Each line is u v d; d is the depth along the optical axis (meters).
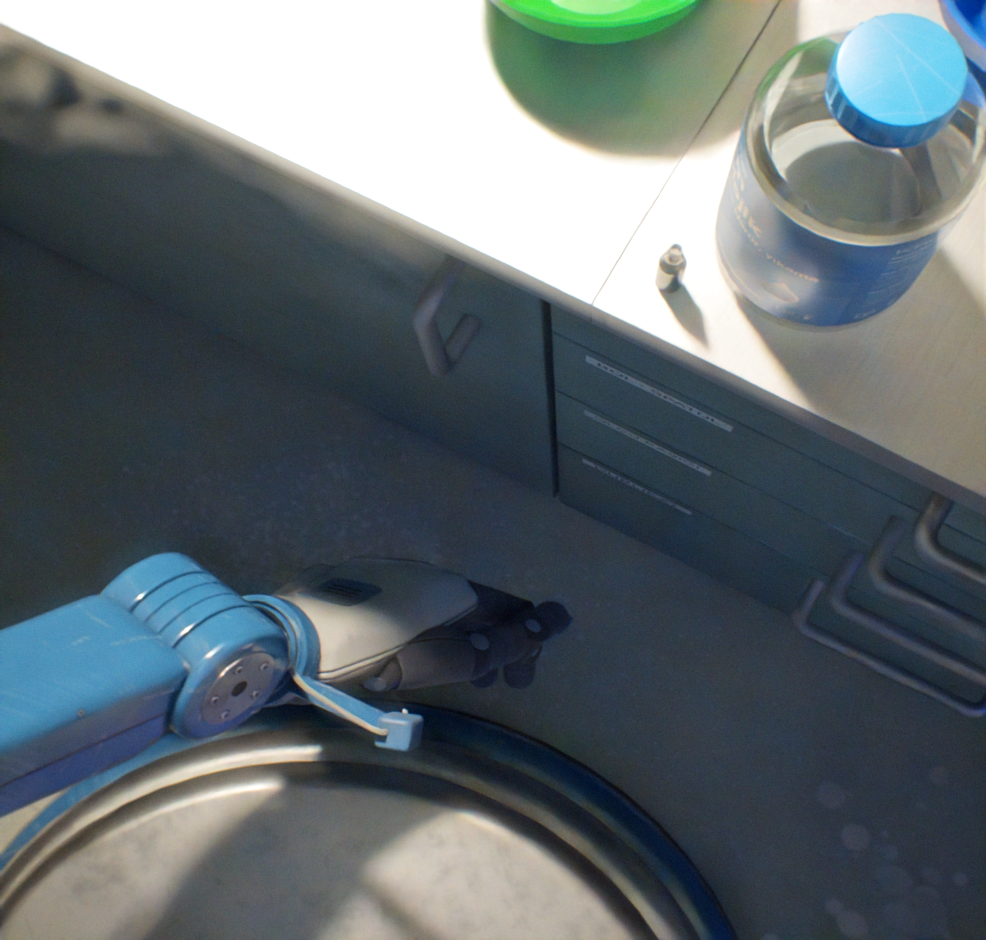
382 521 1.677
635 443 1.137
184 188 1.057
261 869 1.358
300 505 1.681
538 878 1.351
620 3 0.791
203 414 1.696
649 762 1.639
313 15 0.800
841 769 1.633
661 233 0.781
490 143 0.789
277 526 1.679
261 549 1.677
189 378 1.701
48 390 1.703
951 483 0.766
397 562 1.245
